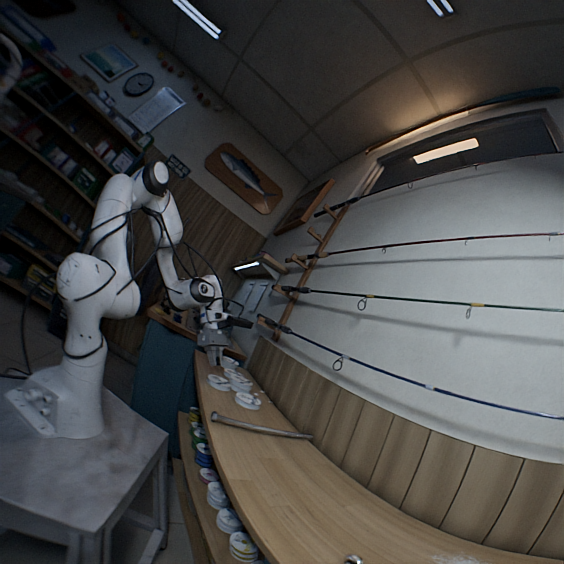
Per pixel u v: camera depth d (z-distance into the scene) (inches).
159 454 8.09
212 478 13.46
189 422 21.96
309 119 63.91
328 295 31.91
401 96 49.91
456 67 36.89
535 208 19.54
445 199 28.52
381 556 5.54
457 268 21.49
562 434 9.56
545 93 28.29
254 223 78.27
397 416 16.71
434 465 12.87
